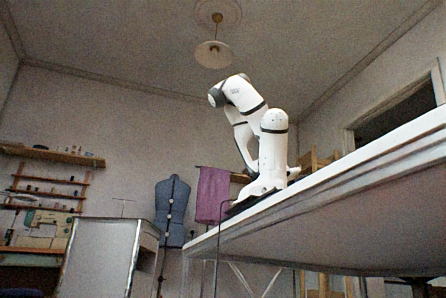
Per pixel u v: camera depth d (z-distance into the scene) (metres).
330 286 3.099
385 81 2.875
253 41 2.999
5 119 3.237
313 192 0.789
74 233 1.944
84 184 3.200
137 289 1.926
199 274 3.248
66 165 3.244
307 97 3.760
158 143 3.599
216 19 2.703
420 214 0.938
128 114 3.616
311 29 2.836
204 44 2.543
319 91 3.642
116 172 3.357
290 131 4.186
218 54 2.658
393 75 2.800
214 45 2.575
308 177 0.802
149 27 2.932
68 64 3.505
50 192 3.120
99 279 1.840
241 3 2.632
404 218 0.992
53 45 3.254
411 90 2.652
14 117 3.266
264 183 1.246
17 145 2.977
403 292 4.723
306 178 0.810
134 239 1.907
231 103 1.566
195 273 3.240
